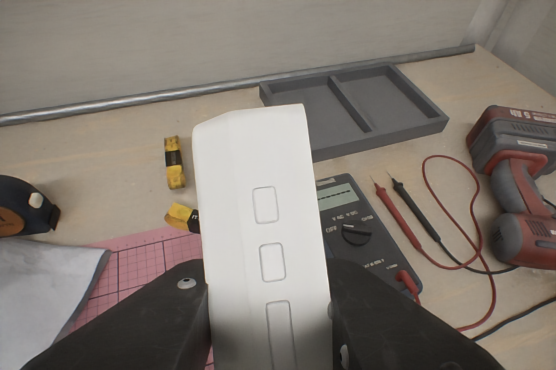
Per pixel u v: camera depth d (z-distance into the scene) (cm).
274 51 61.5
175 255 37.8
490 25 77.4
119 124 51.7
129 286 35.1
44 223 37.6
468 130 57.3
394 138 52.4
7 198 33.7
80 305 33.3
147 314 9.2
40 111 49.9
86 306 33.4
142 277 35.8
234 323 10.7
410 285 32.1
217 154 11.2
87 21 46.9
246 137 11.1
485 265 39.9
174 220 38.6
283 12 56.6
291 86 59.0
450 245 41.8
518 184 42.4
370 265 35.0
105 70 52.7
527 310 36.7
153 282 11.0
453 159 51.9
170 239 39.0
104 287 34.8
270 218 10.8
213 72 60.0
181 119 53.6
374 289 10.9
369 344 8.1
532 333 35.4
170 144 46.6
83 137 49.3
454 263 40.1
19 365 26.0
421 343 8.2
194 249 38.4
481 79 68.9
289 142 11.2
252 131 11.2
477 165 49.3
